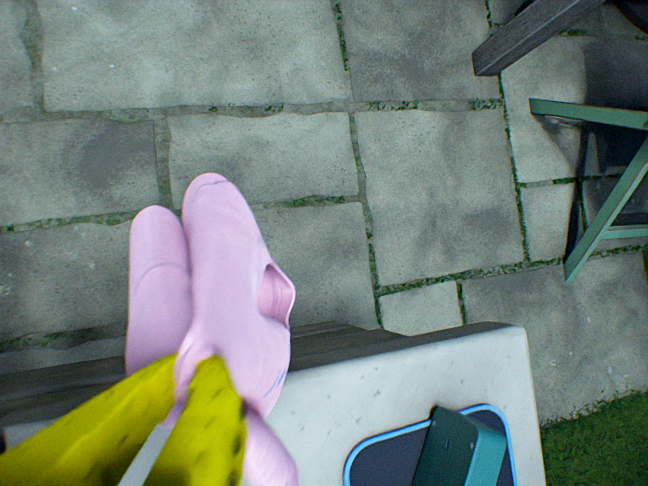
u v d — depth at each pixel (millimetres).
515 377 381
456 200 983
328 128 907
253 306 202
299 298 862
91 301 753
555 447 1007
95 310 754
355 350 379
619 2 1174
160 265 212
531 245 1034
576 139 1102
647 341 1124
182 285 189
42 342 728
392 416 344
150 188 796
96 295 756
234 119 852
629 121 815
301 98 894
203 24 847
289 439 320
